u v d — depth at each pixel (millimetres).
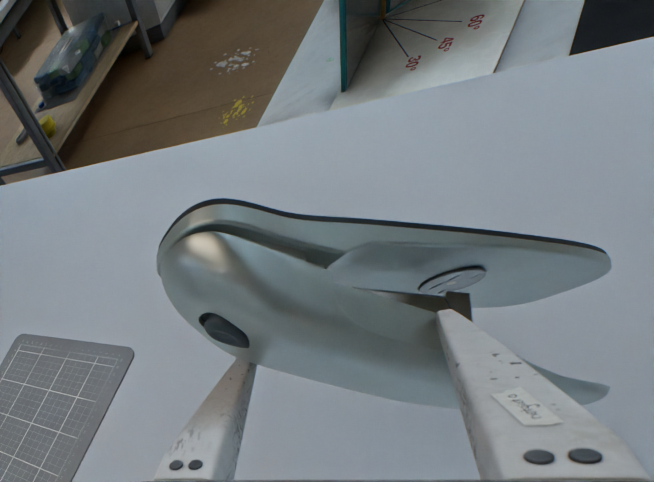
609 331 284
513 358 114
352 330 140
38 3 4304
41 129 2127
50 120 2257
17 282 706
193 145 612
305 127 511
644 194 306
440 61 737
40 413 538
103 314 559
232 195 527
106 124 2468
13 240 775
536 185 347
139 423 454
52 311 621
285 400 381
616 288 292
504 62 685
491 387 108
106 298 570
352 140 465
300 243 141
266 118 929
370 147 449
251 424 388
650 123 323
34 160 2308
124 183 664
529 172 354
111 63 2333
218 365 433
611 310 288
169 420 436
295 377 385
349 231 143
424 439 313
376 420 336
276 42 1947
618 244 302
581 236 316
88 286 601
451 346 130
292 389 382
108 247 615
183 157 612
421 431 316
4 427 563
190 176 586
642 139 321
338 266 158
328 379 163
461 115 409
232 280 136
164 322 497
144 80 2452
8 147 2578
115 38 2429
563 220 326
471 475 290
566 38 647
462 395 119
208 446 135
